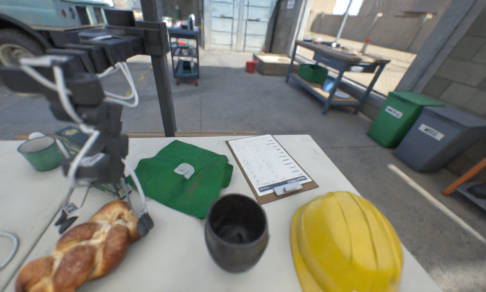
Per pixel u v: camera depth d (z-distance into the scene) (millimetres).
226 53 6120
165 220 454
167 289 345
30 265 309
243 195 357
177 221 455
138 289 341
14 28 2590
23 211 442
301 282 369
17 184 502
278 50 6061
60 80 242
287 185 569
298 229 432
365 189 1583
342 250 321
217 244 276
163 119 780
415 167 1843
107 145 331
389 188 1618
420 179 1752
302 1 4567
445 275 1074
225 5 5625
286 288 362
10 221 421
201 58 5184
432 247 1207
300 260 395
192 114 2423
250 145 735
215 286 355
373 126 2286
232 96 3059
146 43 568
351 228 335
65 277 298
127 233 370
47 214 441
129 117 2222
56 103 300
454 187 1542
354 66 2418
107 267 338
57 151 551
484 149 1665
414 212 1428
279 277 376
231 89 3330
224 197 353
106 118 319
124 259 378
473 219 1422
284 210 508
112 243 345
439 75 1969
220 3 5575
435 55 1898
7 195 473
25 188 494
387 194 1558
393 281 299
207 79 3683
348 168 1794
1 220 421
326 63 2665
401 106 1939
